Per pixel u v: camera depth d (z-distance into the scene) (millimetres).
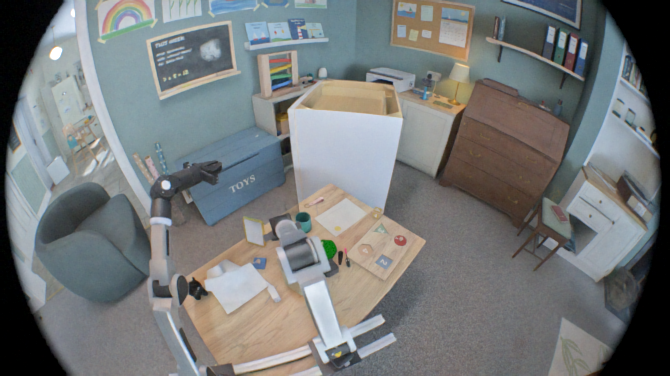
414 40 1877
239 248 885
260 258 844
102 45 676
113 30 681
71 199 866
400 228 969
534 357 709
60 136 2332
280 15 1560
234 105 1747
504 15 1127
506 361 762
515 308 1025
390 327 1064
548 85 1168
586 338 603
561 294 990
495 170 1555
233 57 1487
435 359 882
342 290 757
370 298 731
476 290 1188
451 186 2030
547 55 930
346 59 2434
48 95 1657
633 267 625
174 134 1449
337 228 985
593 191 881
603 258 856
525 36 1101
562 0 619
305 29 1782
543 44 979
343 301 723
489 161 1565
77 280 611
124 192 1883
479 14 1285
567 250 1190
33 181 1224
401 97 1891
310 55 2046
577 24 642
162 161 1359
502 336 899
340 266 838
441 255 1431
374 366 890
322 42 2055
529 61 1199
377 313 1136
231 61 1501
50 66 1517
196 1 1008
